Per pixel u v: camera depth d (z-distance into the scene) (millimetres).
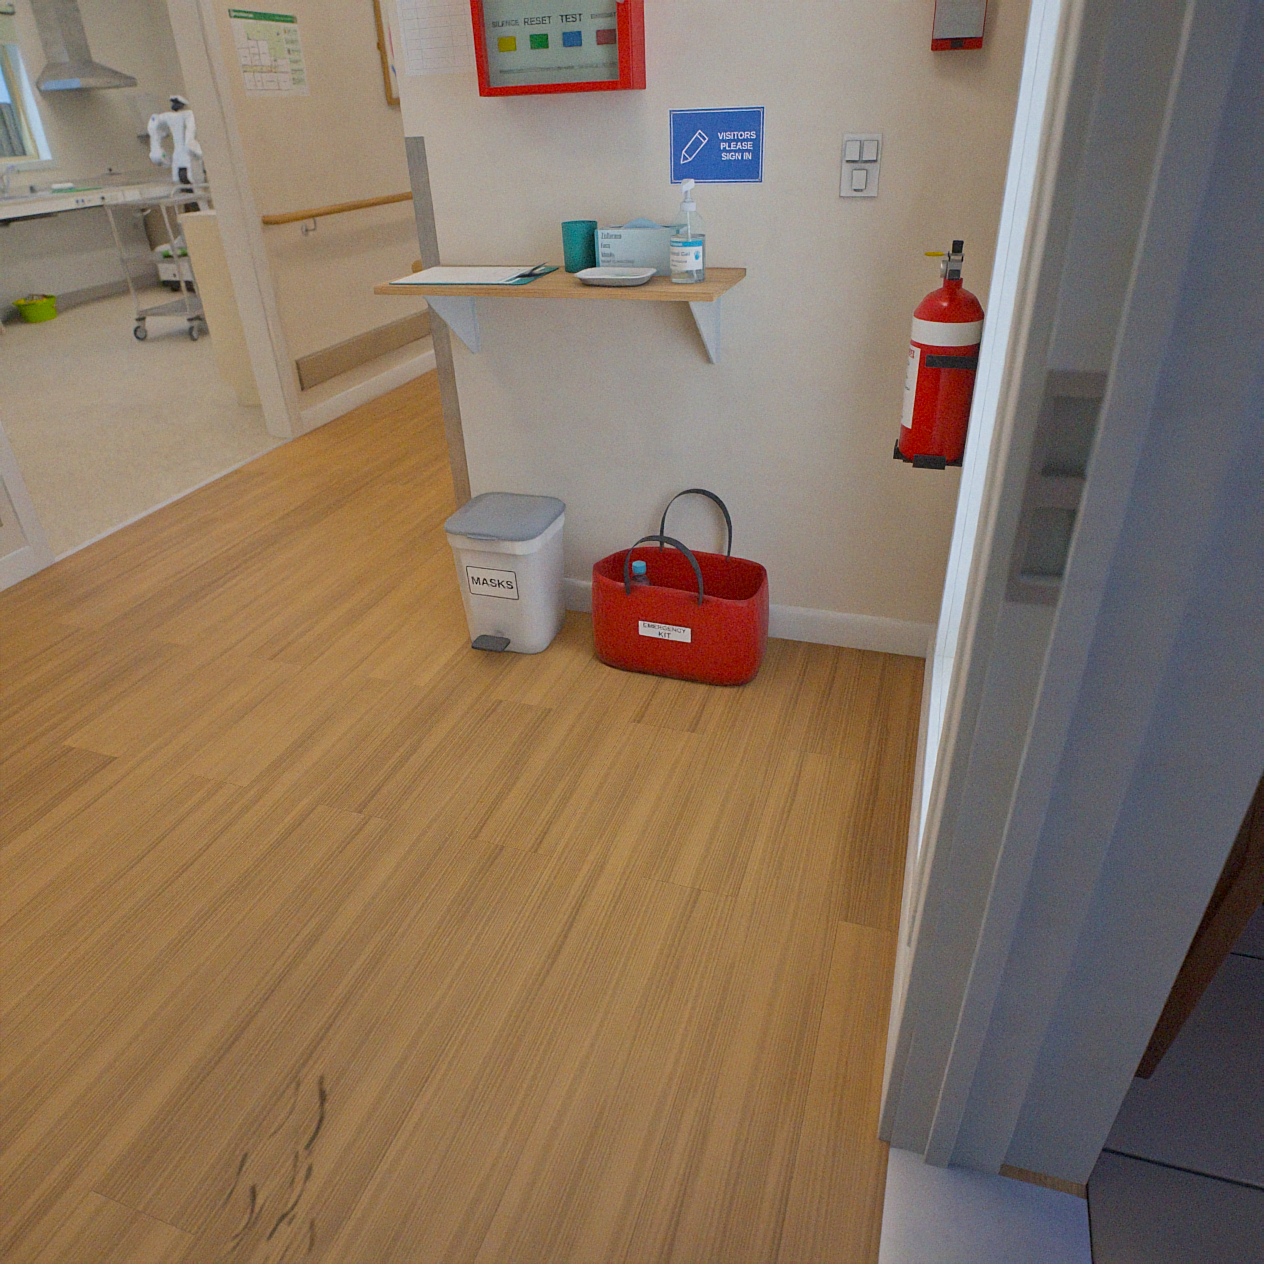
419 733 2057
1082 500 703
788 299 1951
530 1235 1121
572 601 2520
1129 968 947
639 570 2248
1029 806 849
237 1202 1165
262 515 3237
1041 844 881
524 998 1429
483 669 2283
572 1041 1360
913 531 2121
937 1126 1128
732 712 2083
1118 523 695
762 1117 1244
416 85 1975
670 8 1747
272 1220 1144
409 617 2534
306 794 1884
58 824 1826
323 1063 1340
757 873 1645
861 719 2041
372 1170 1198
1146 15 548
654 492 2289
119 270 7959
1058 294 649
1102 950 946
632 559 2344
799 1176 1172
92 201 7046
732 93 1787
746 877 1637
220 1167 1206
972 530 1568
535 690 2192
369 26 4116
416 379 4831
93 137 7628
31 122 7167
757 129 1802
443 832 1769
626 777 1895
